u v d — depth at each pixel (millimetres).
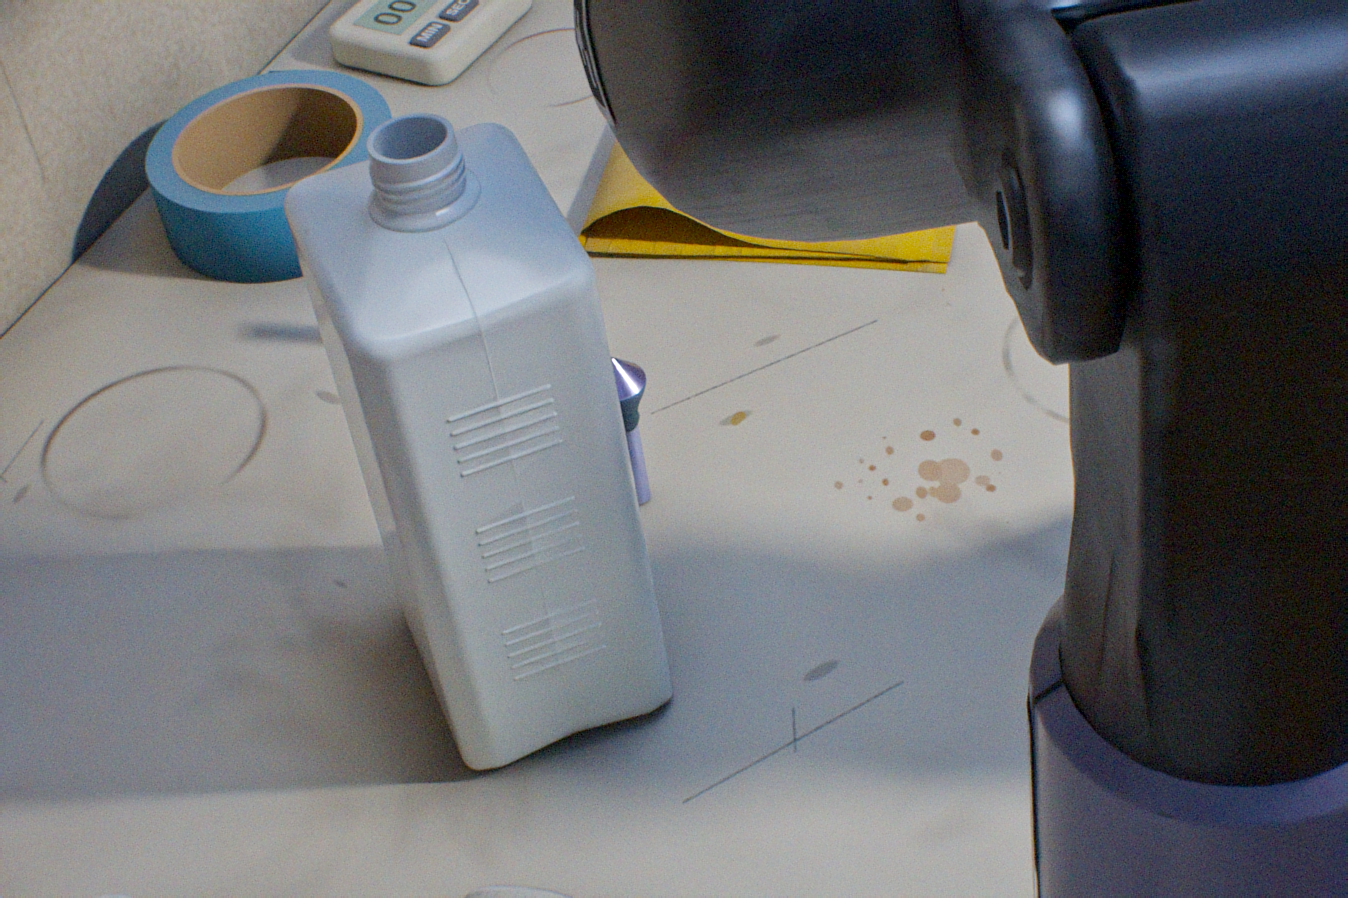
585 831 707
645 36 186
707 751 725
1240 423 154
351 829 719
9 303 942
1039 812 198
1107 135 150
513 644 692
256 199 923
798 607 766
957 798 698
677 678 749
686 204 201
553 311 621
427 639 695
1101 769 183
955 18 170
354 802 728
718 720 734
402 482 642
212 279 948
